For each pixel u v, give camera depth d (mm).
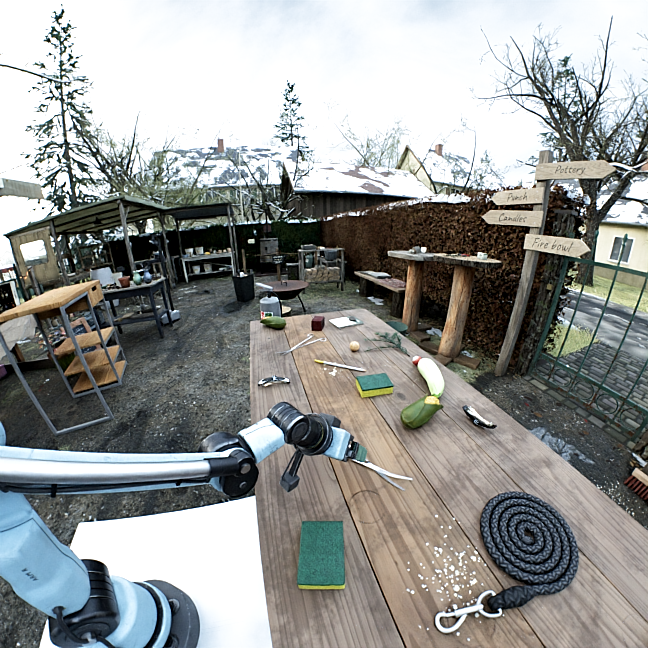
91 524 376
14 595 424
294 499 412
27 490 99
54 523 766
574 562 226
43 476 91
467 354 2399
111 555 330
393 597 254
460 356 2277
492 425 528
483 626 197
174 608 247
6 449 97
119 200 3233
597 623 148
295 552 322
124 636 150
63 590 116
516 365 2004
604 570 205
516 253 1950
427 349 2479
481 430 544
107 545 345
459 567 278
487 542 295
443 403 653
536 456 445
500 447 487
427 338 2708
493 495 382
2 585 431
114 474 125
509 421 559
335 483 444
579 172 1063
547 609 191
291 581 280
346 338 1079
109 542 352
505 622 194
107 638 140
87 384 1824
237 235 7290
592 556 231
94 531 364
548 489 366
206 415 1651
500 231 2053
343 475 461
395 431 569
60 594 112
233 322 3429
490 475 424
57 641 98
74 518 822
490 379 1965
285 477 349
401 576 280
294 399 696
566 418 1410
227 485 220
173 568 336
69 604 117
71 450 1207
